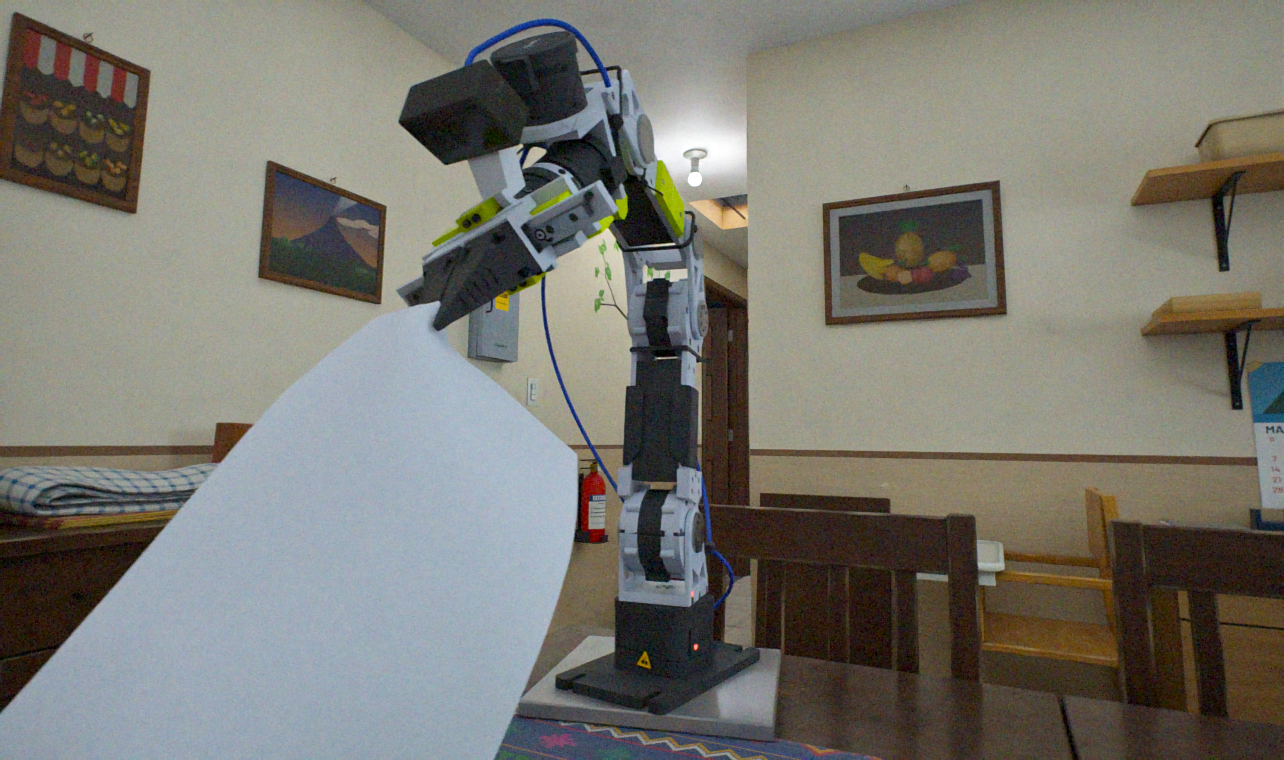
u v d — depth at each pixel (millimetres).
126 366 1619
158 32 1716
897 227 2265
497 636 385
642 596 737
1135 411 1942
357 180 2241
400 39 2438
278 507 377
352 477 382
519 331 2976
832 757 591
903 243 2252
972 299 2145
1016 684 1990
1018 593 2013
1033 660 1979
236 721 332
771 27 2411
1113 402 1967
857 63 2395
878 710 703
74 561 1171
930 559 905
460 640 375
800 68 2482
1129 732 656
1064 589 1966
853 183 2354
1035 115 2137
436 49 2573
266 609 354
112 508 1318
